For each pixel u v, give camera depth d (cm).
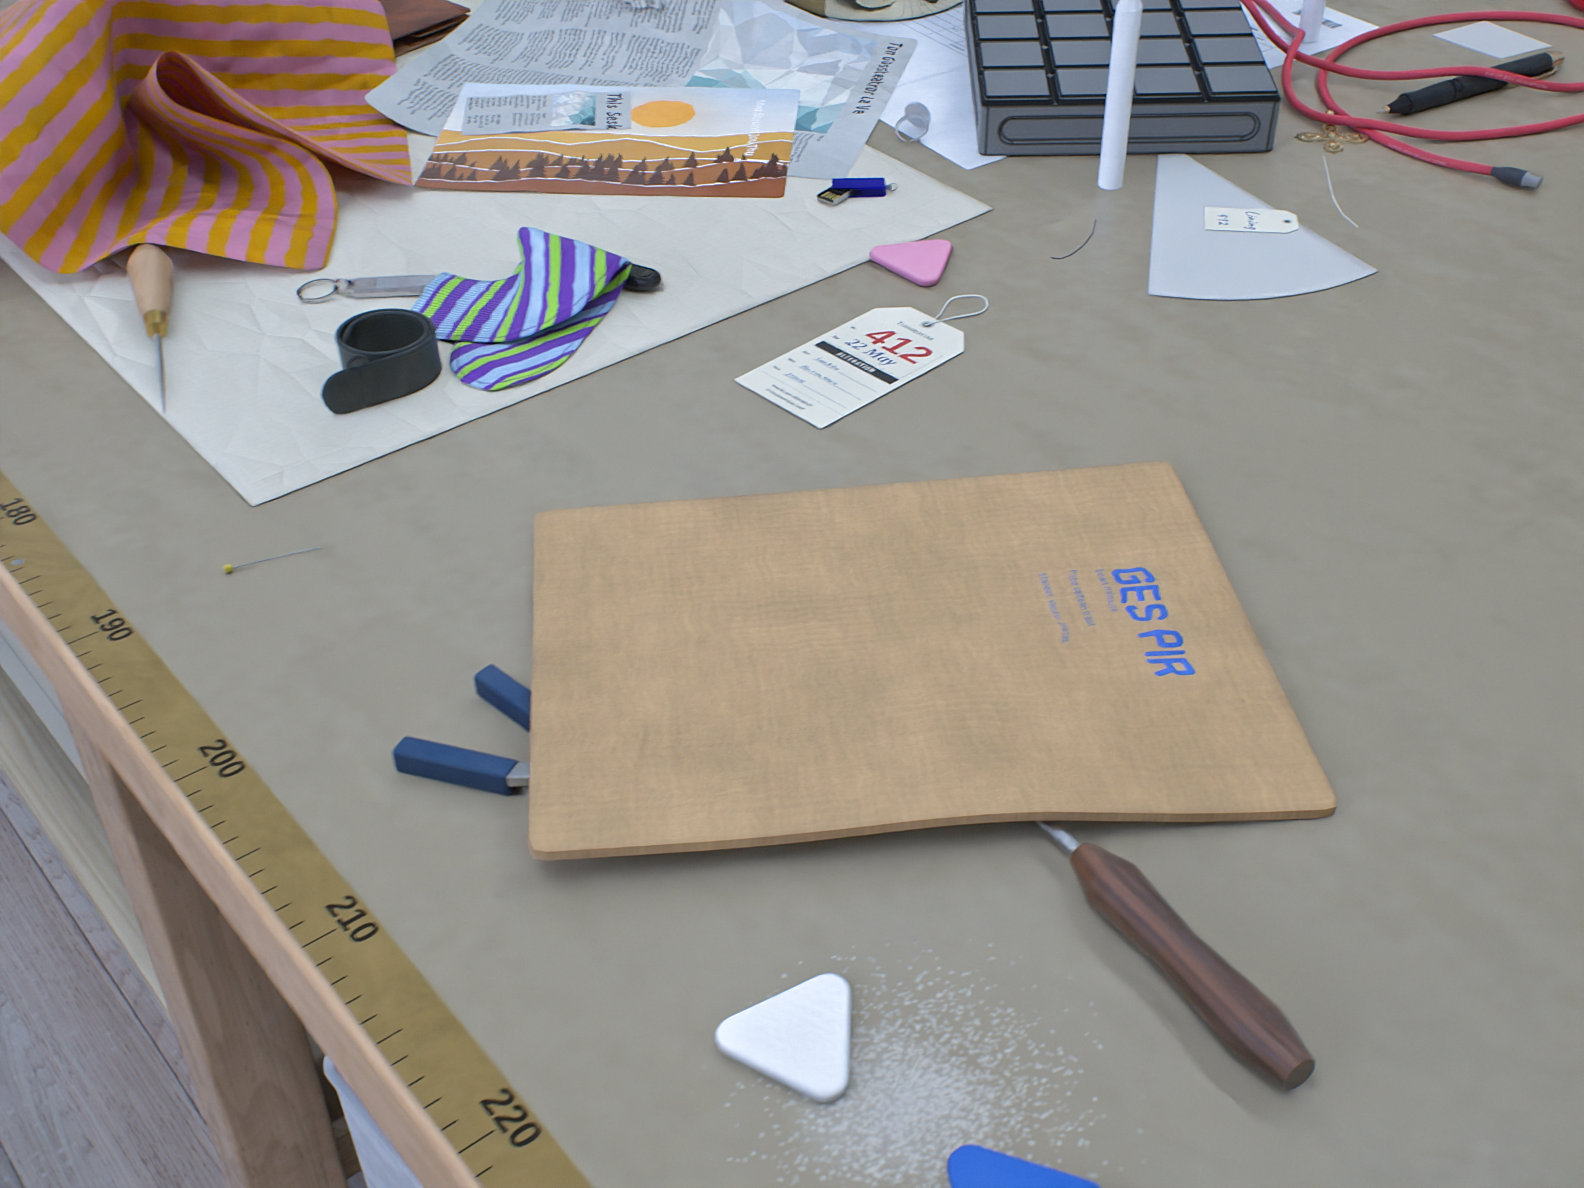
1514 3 121.0
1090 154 104.9
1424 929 59.2
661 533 76.2
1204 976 55.6
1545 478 78.9
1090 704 66.5
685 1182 52.3
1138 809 62.1
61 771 167.9
